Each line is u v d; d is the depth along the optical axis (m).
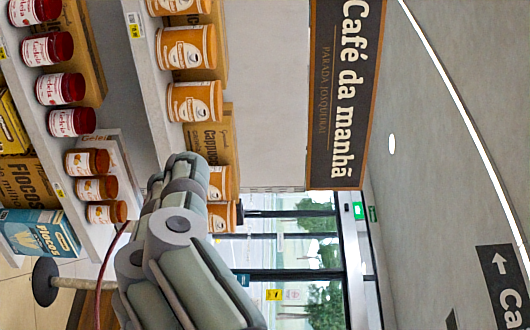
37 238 1.266
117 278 0.117
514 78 2.165
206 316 0.083
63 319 2.758
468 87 2.844
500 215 2.401
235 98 1.294
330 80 1.241
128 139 1.416
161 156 1.098
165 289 0.091
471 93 2.799
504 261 1.758
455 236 3.143
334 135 1.378
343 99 1.284
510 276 1.699
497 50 2.343
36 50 0.874
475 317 2.674
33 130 1.000
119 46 1.183
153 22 0.915
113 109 1.335
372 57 1.182
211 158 1.274
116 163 1.216
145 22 0.858
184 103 1.020
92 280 2.524
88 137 1.213
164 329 0.102
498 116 2.408
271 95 1.282
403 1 4.205
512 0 2.053
